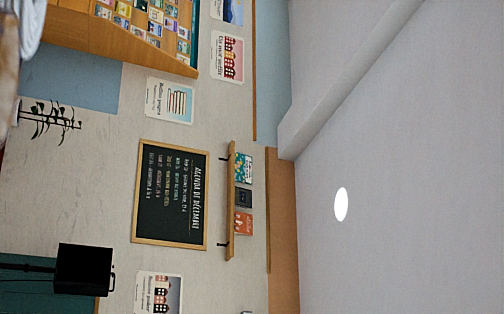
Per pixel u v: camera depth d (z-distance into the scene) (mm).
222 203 4443
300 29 5154
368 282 3358
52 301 3607
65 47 4342
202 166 4477
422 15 3091
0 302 3471
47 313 3567
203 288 4108
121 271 3888
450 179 2677
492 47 2483
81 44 4312
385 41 3403
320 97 4013
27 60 4162
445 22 2864
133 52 4419
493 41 2481
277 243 4530
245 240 4411
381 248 3250
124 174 4166
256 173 4694
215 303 4106
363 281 3421
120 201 4074
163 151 4372
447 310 2590
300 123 4371
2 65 382
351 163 3772
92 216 3942
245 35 5217
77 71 4310
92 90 4307
